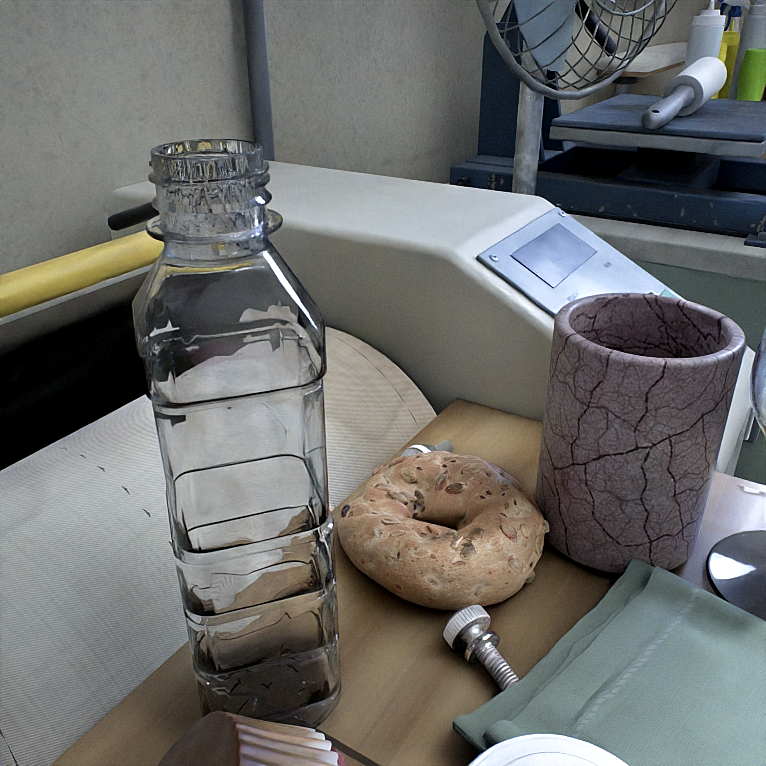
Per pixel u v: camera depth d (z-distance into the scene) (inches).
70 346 17.68
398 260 17.98
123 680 10.84
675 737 9.39
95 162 25.75
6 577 10.93
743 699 9.91
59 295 14.77
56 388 18.51
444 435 16.96
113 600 11.30
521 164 28.75
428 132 44.69
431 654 11.35
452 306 17.67
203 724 7.59
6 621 10.45
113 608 11.23
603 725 9.57
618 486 11.86
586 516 12.41
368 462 15.76
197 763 7.19
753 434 36.19
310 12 33.19
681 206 37.26
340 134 37.28
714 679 10.19
